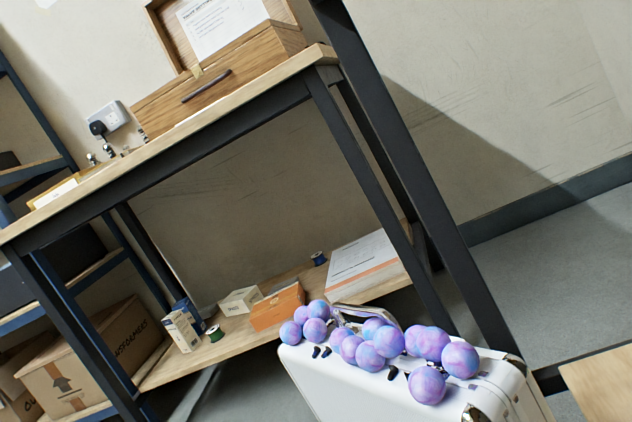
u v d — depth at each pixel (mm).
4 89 1687
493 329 631
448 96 1447
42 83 1656
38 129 1712
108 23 1555
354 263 1275
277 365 1497
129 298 1763
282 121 1555
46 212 1101
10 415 1640
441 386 434
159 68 1571
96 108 1650
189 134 987
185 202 1700
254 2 1401
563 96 1394
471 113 1450
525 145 1451
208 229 1717
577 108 1397
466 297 624
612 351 606
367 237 1421
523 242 1417
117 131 1663
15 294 1479
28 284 1209
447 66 1422
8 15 1604
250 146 1598
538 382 648
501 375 436
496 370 442
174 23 1483
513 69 1395
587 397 562
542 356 952
